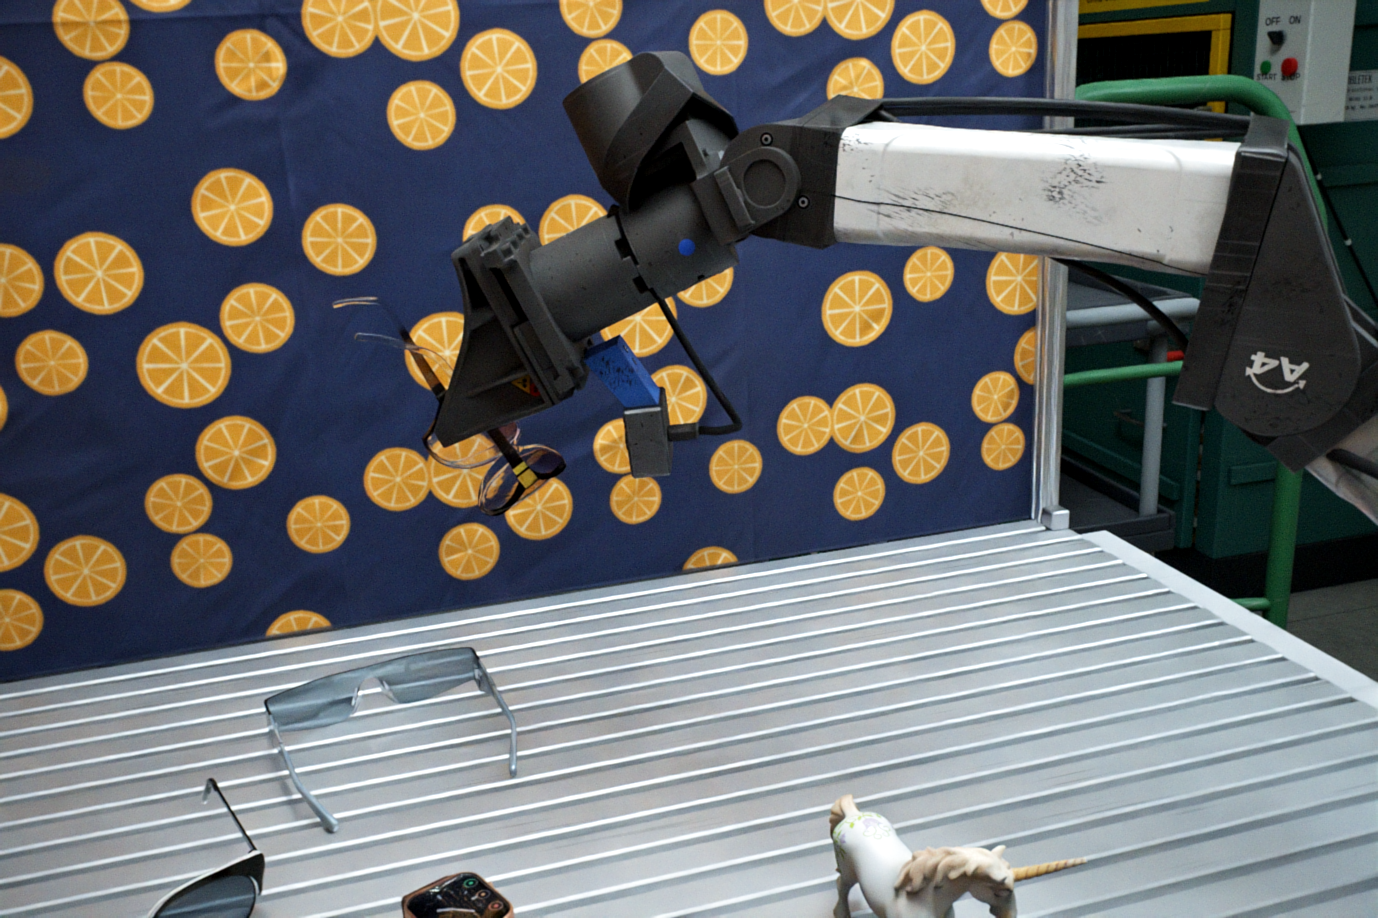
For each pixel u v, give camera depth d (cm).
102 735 87.5
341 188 93.6
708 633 98.6
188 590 98.6
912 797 76.3
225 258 92.7
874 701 86.6
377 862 71.6
